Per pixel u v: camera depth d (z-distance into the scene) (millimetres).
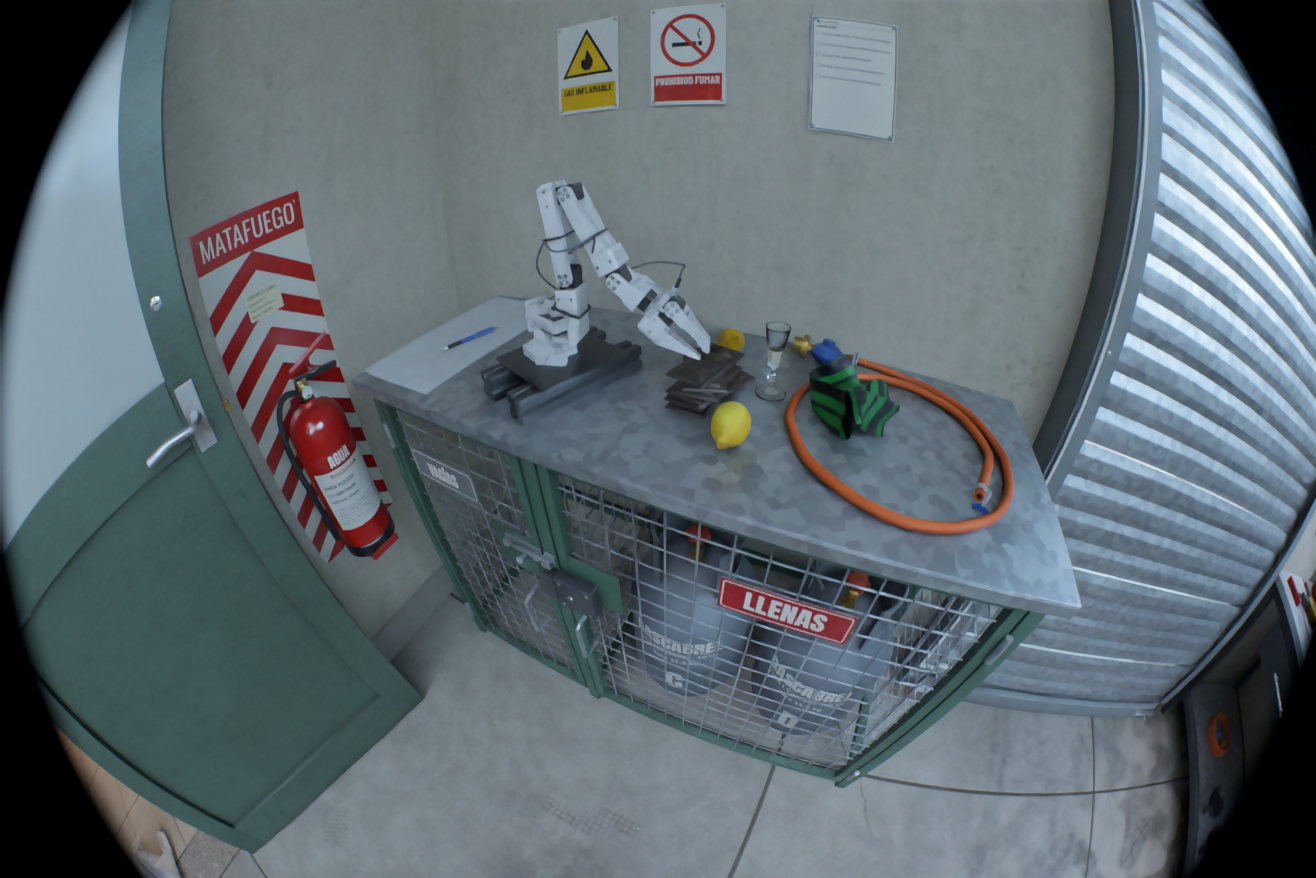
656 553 881
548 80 728
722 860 740
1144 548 554
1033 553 386
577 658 1002
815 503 477
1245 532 322
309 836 575
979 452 546
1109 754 636
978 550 402
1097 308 464
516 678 1158
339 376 867
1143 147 259
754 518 461
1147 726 621
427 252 1025
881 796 825
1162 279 363
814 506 474
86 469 207
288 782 602
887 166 586
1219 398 337
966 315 647
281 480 750
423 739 948
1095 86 301
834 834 762
